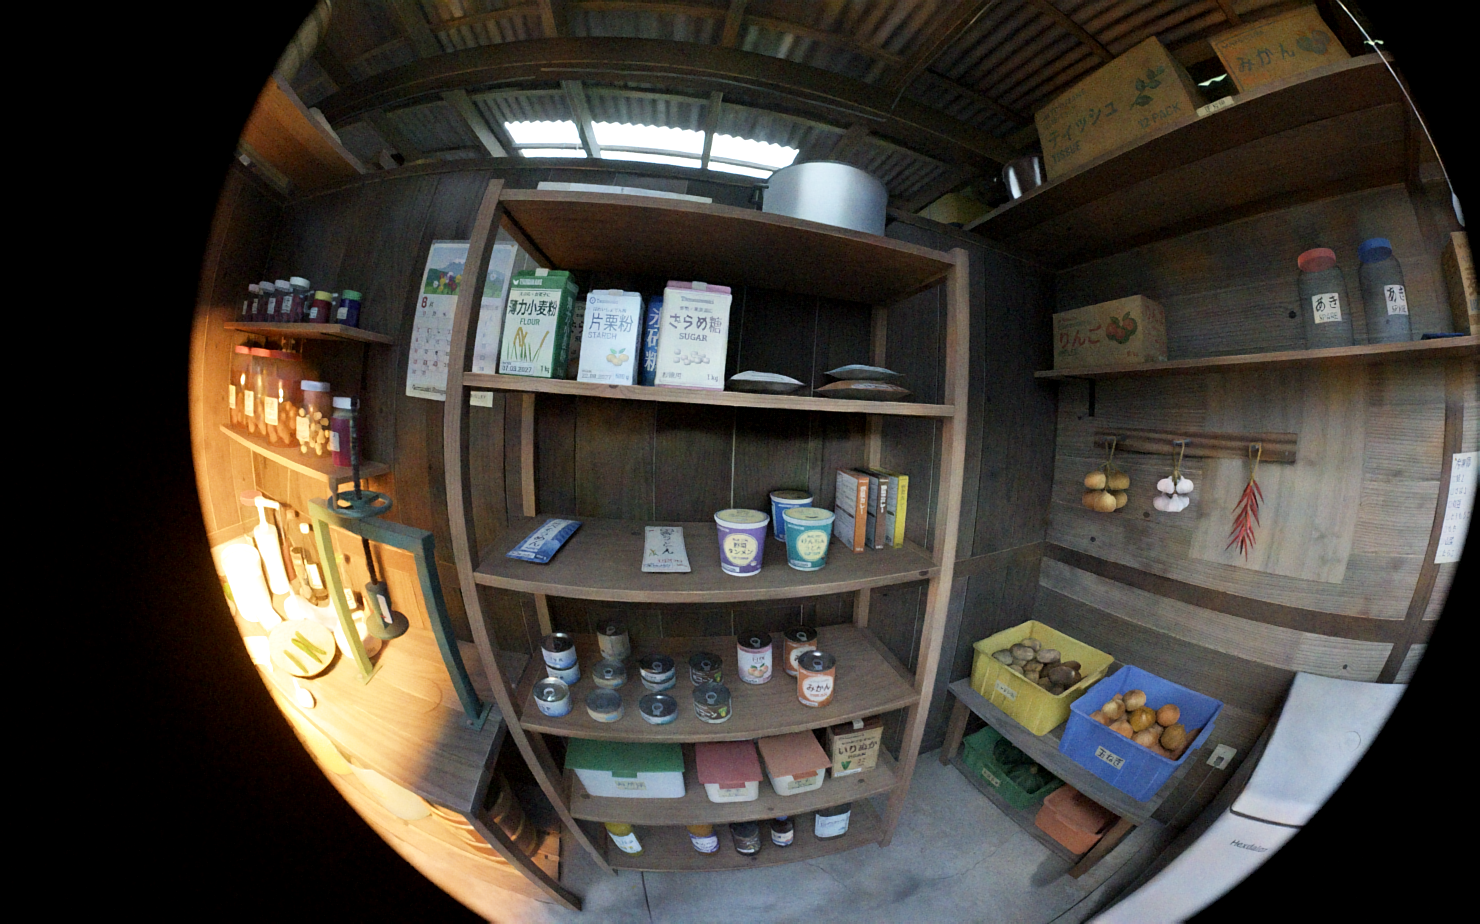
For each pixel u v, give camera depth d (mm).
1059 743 716
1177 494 819
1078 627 1107
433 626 379
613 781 480
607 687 574
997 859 505
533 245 622
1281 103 275
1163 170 675
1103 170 760
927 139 1262
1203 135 498
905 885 455
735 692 667
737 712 601
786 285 952
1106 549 1087
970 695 1042
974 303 1243
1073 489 1266
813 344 1034
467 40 610
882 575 662
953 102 1325
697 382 622
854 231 660
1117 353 970
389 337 569
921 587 1137
